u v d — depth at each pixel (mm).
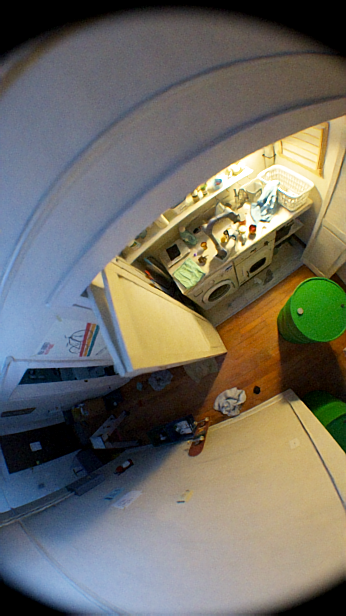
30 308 561
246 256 1599
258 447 1026
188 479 1024
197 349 1141
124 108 190
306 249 1637
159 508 725
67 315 727
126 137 259
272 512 370
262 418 1520
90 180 320
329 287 1082
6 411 1462
